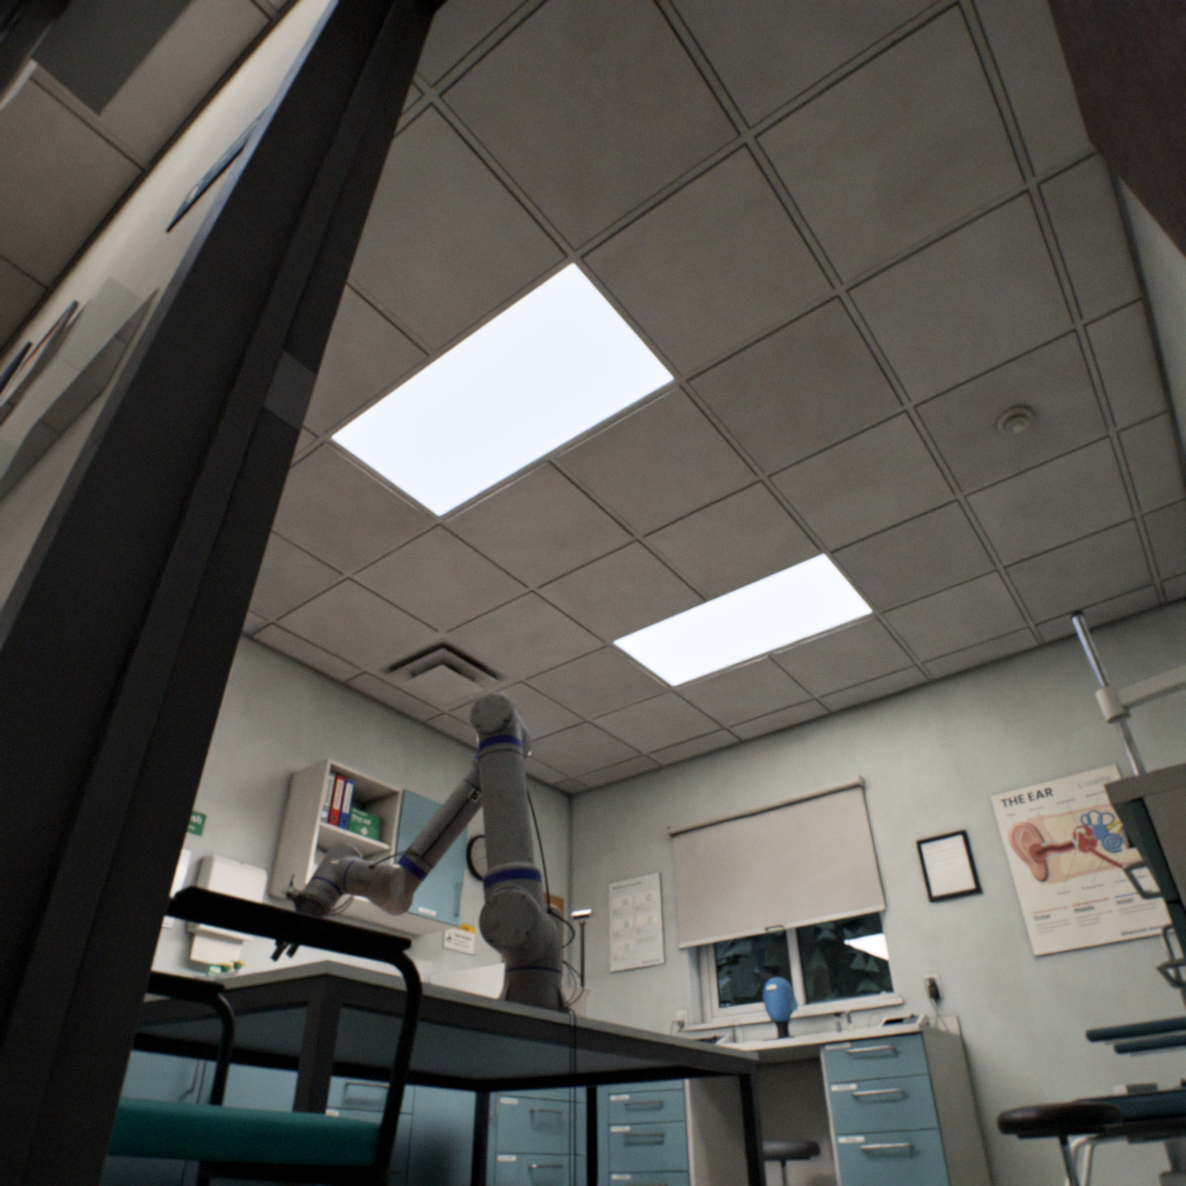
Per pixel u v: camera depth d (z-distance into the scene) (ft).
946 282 8.418
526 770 18.343
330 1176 3.216
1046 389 9.571
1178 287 7.177
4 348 8.965
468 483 10.925
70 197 7.537
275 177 2.758
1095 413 9.869
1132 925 11.463
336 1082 9.879
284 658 14.292
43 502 2.233
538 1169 11.872
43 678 1.576
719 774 17.231
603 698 15.659
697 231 7.972
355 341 9.001
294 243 2.646
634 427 10.084
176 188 4.479
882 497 11.125
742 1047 12.209
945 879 13.428
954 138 7.193
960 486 10.945
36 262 8.084
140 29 0.932
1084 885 12.097
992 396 9.669
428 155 7.334
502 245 8.086
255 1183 8.632
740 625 13.731
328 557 12.108
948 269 8.292
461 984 13.635
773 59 6.677
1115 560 12.269
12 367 5.981
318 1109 4.751
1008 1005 12.013
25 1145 1.233
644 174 7.502
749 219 7.867
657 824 17.610
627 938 16.681
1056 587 12.833
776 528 11.648
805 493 11.058
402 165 7.405
